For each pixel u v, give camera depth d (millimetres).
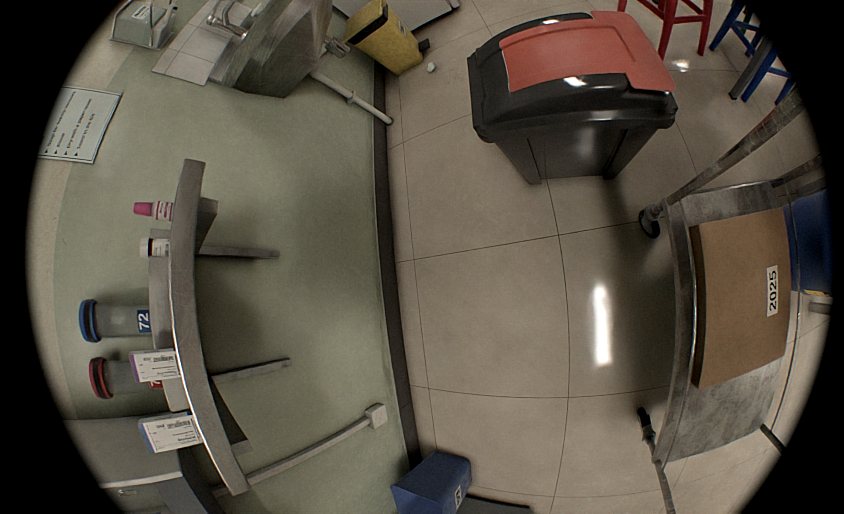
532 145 498
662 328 509
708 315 263
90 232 138
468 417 853
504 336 807
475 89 427
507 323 805
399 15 954
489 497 745
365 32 789
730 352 208
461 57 939
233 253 472
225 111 451
